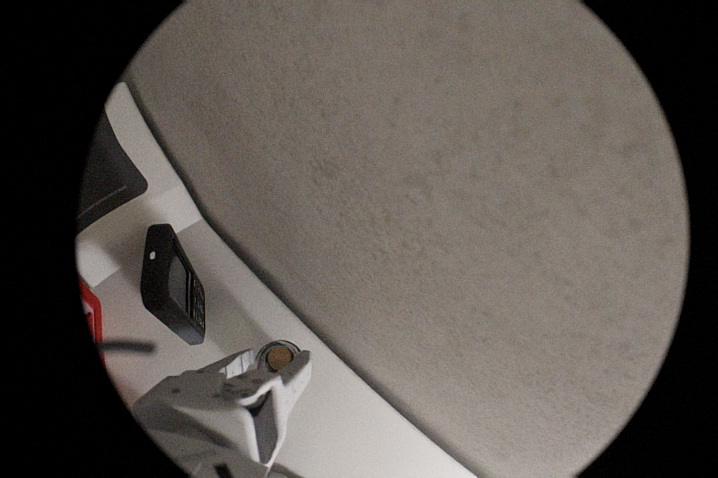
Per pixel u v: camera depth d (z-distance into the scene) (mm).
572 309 97
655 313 76
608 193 70
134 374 206
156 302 147
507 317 120
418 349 189
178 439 88
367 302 195
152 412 100
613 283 82
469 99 79
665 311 73
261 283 299
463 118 84
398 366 228
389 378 260
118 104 247
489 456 230
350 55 94
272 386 133
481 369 156
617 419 110
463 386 181
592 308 91
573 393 120
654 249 68
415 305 160
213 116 183
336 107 112
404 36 80
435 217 113
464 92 79
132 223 254
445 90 82
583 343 102
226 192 247
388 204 126
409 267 143
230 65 139
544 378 127
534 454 178
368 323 215
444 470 251
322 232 178
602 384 106
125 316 228
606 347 95
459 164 94
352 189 135
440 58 77
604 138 63
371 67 92
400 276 152
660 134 54
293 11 96
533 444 170
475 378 165
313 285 241
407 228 127
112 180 240
